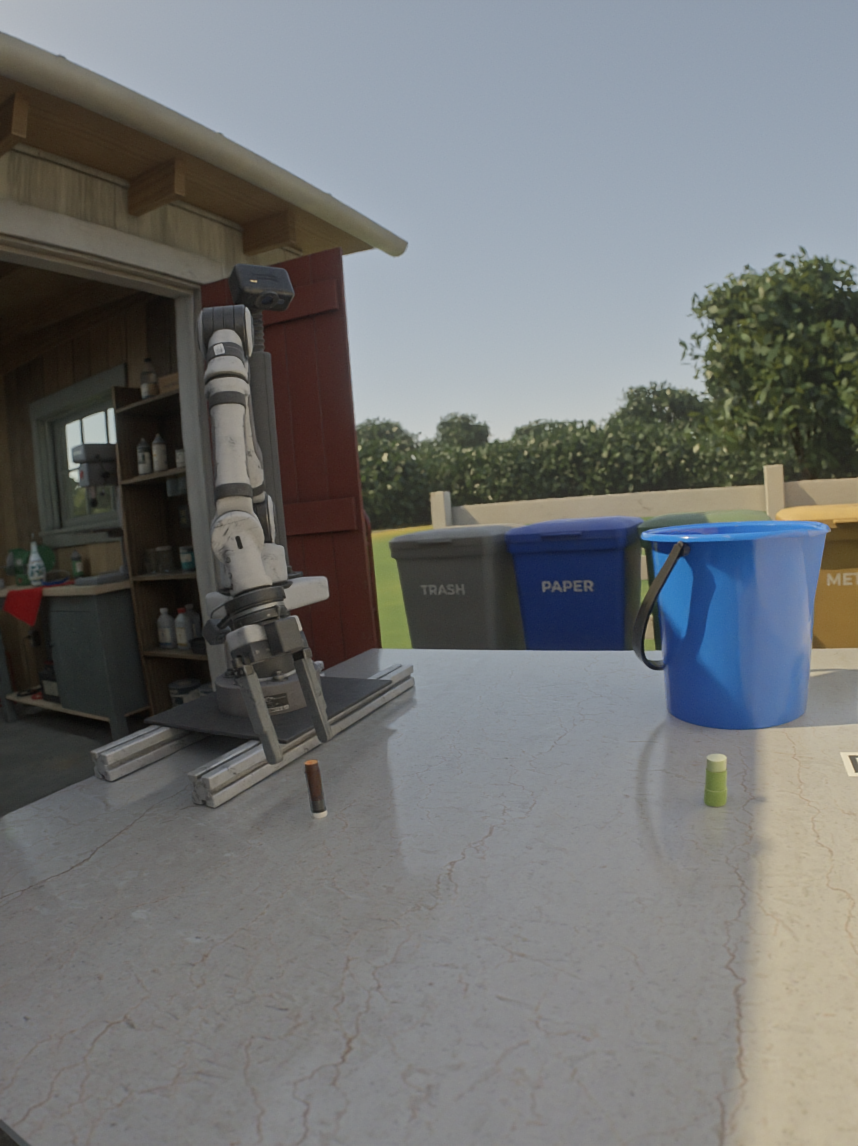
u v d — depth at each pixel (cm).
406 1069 33.1
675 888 49.1
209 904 52.1
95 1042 34.3
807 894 44.6
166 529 321.6
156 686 312.2
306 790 76.5
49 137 154.4
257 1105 30.2
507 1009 37.8
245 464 71.2
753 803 61.1
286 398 218.3
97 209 182.3
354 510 215.2
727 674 80.7
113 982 40.8
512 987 39.9
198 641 285.2
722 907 45.3
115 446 308.3
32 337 369.7
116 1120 28.0
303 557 224.6
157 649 307.5
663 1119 27.2
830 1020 31.3
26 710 384.9
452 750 86.4
